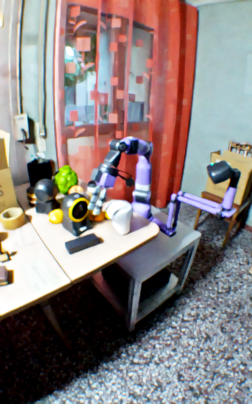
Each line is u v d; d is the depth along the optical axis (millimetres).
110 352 876
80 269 539
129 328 953
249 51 1313
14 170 1228
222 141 1905
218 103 1785
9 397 536
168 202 2488
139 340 952
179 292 1222
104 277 1215
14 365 710
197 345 901
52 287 470
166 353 871
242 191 1466
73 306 1143
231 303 1152
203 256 1611
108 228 729
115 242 659
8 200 714
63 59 1137
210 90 1794
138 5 1120
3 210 711
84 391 655
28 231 677
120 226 671
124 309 1006
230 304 1146
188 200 709
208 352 851
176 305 1177
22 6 743
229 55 1477
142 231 721
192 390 655
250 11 1091
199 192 2334
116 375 752
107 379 728
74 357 827
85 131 1525
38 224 723
